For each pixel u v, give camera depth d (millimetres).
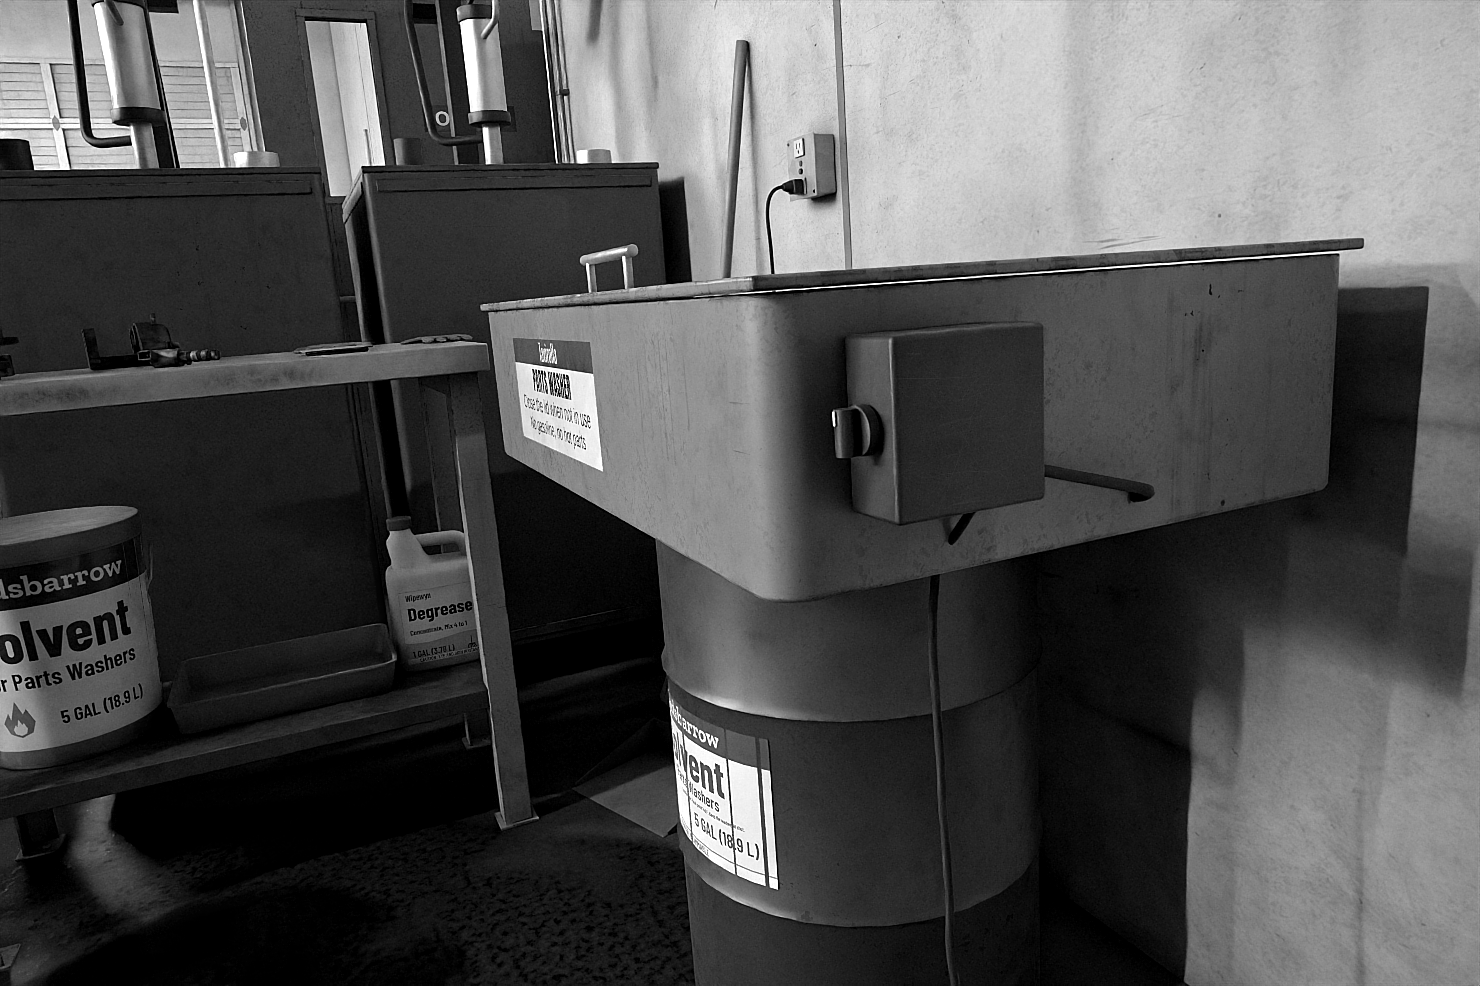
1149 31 1122
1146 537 1238
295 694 1692
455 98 2699
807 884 1070
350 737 1661
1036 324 637
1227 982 1224
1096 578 1329
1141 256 738
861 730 1020
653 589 2527
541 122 3340
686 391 748
